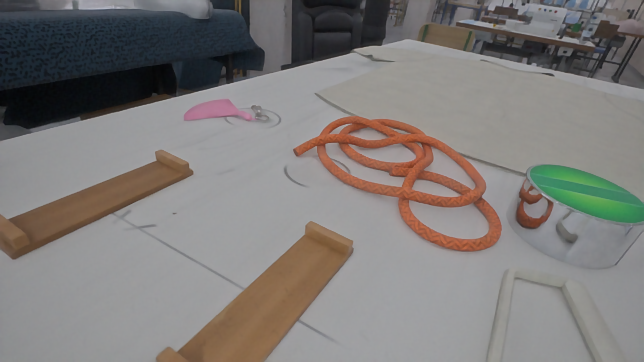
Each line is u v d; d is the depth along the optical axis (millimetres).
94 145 366
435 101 642
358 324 220
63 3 1410
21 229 245
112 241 254
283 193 334
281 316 211
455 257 286
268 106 526
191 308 215
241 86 590
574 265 296
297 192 338
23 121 1745
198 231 274
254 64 1927
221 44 1681
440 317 232
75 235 254
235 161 374
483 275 272
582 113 698
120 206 284
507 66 1029
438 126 531
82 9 1353
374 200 343
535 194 303
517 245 310
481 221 335
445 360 206
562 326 239
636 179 454
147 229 269
